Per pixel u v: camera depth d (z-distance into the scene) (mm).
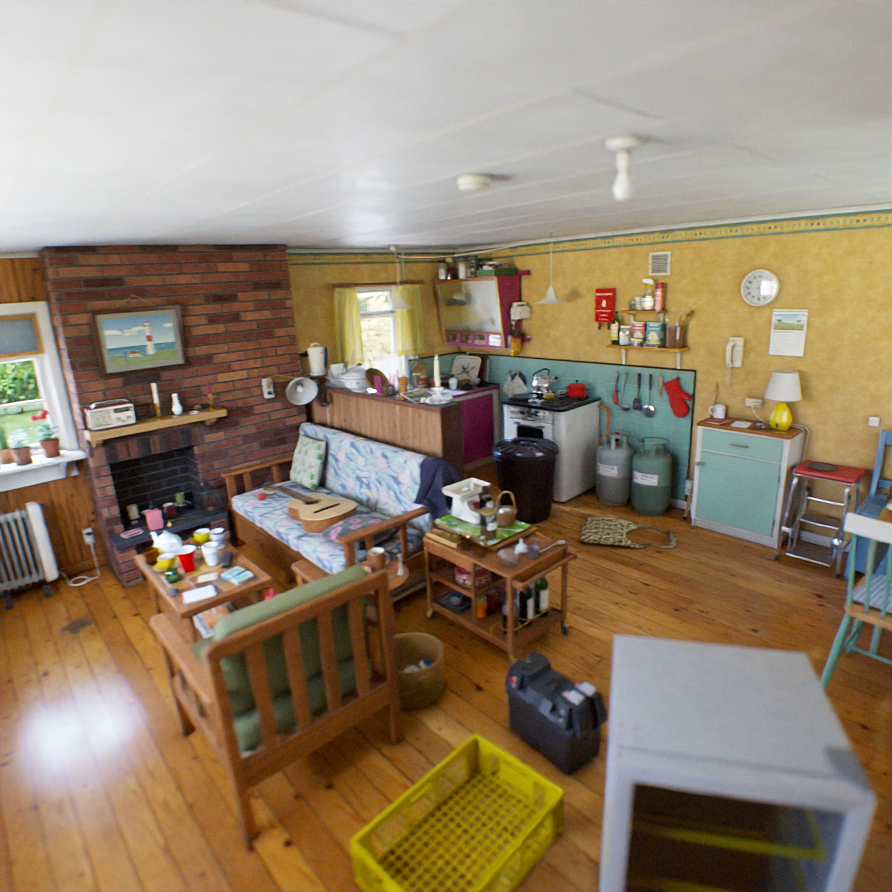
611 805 1145
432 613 3115
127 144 1286
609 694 2485
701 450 3931
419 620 3133
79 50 782
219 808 1999
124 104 1023
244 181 1811
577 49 901
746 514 3776
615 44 885
